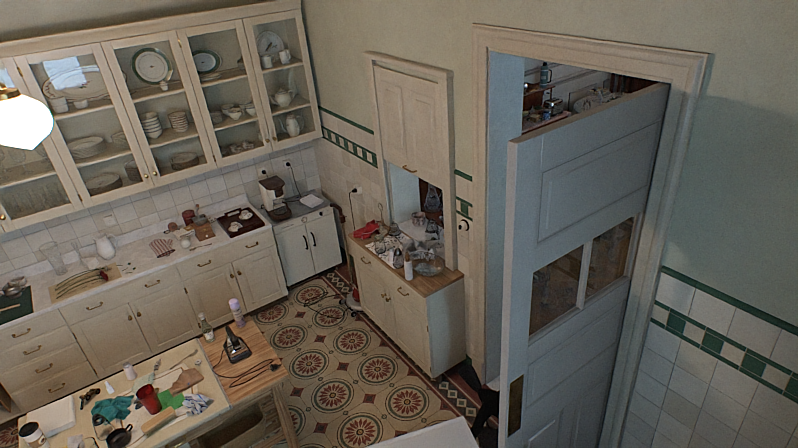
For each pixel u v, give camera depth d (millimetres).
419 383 3732
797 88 1473
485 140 2681
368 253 3756
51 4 3287
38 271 3820
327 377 3856
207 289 4113
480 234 3022
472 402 3548
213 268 4067
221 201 4443
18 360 3482
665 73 1757
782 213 1626
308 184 4925
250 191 4599
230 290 4248
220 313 4273
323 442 3369
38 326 3470
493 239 3043
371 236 3865
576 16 1983
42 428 2584
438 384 3710
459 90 2730
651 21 1750
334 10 3541
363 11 3237
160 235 4188
